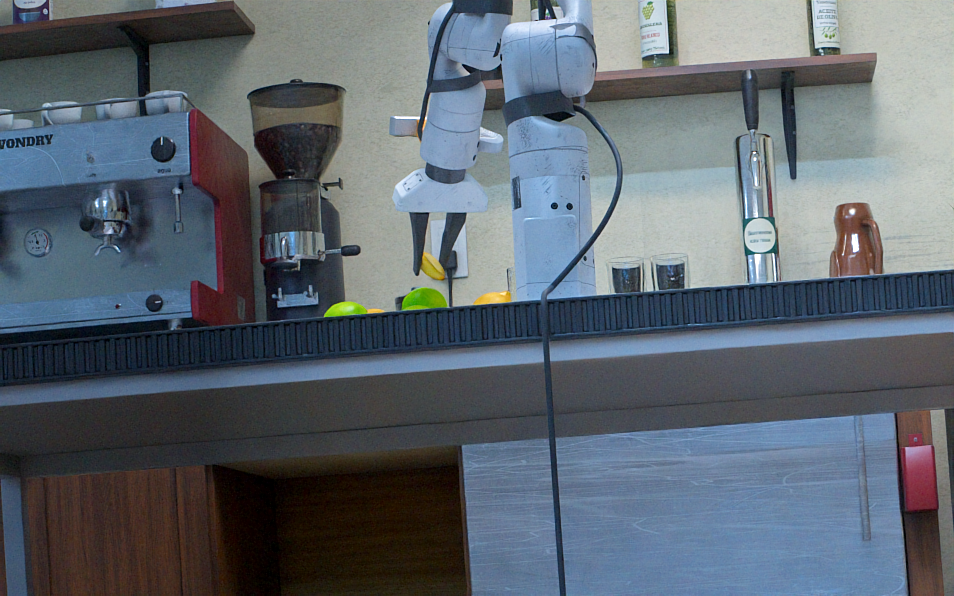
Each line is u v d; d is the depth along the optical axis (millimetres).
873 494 4252
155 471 4223
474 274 4861
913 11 4934
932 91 4927
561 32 2779
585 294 2776
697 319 2724
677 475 4237
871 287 2731
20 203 4420
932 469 4222
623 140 4890
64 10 4847
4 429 3412
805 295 2727
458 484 4826
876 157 4914
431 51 3059
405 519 4817
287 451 3929
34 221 4503
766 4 4919
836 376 3661
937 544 4278
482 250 4865
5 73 4834
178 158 4326
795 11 4921
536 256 2760
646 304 2720
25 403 2726
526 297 2769
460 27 3038
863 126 4916
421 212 3179
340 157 4860
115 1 4853
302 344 2702
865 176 4911
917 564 4274
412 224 3192
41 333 4290
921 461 4222
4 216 4501
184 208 4519
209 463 3931
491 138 3184
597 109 4891
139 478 4221
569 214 2770
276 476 4728
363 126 4866
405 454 4393
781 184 4901
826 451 4252
